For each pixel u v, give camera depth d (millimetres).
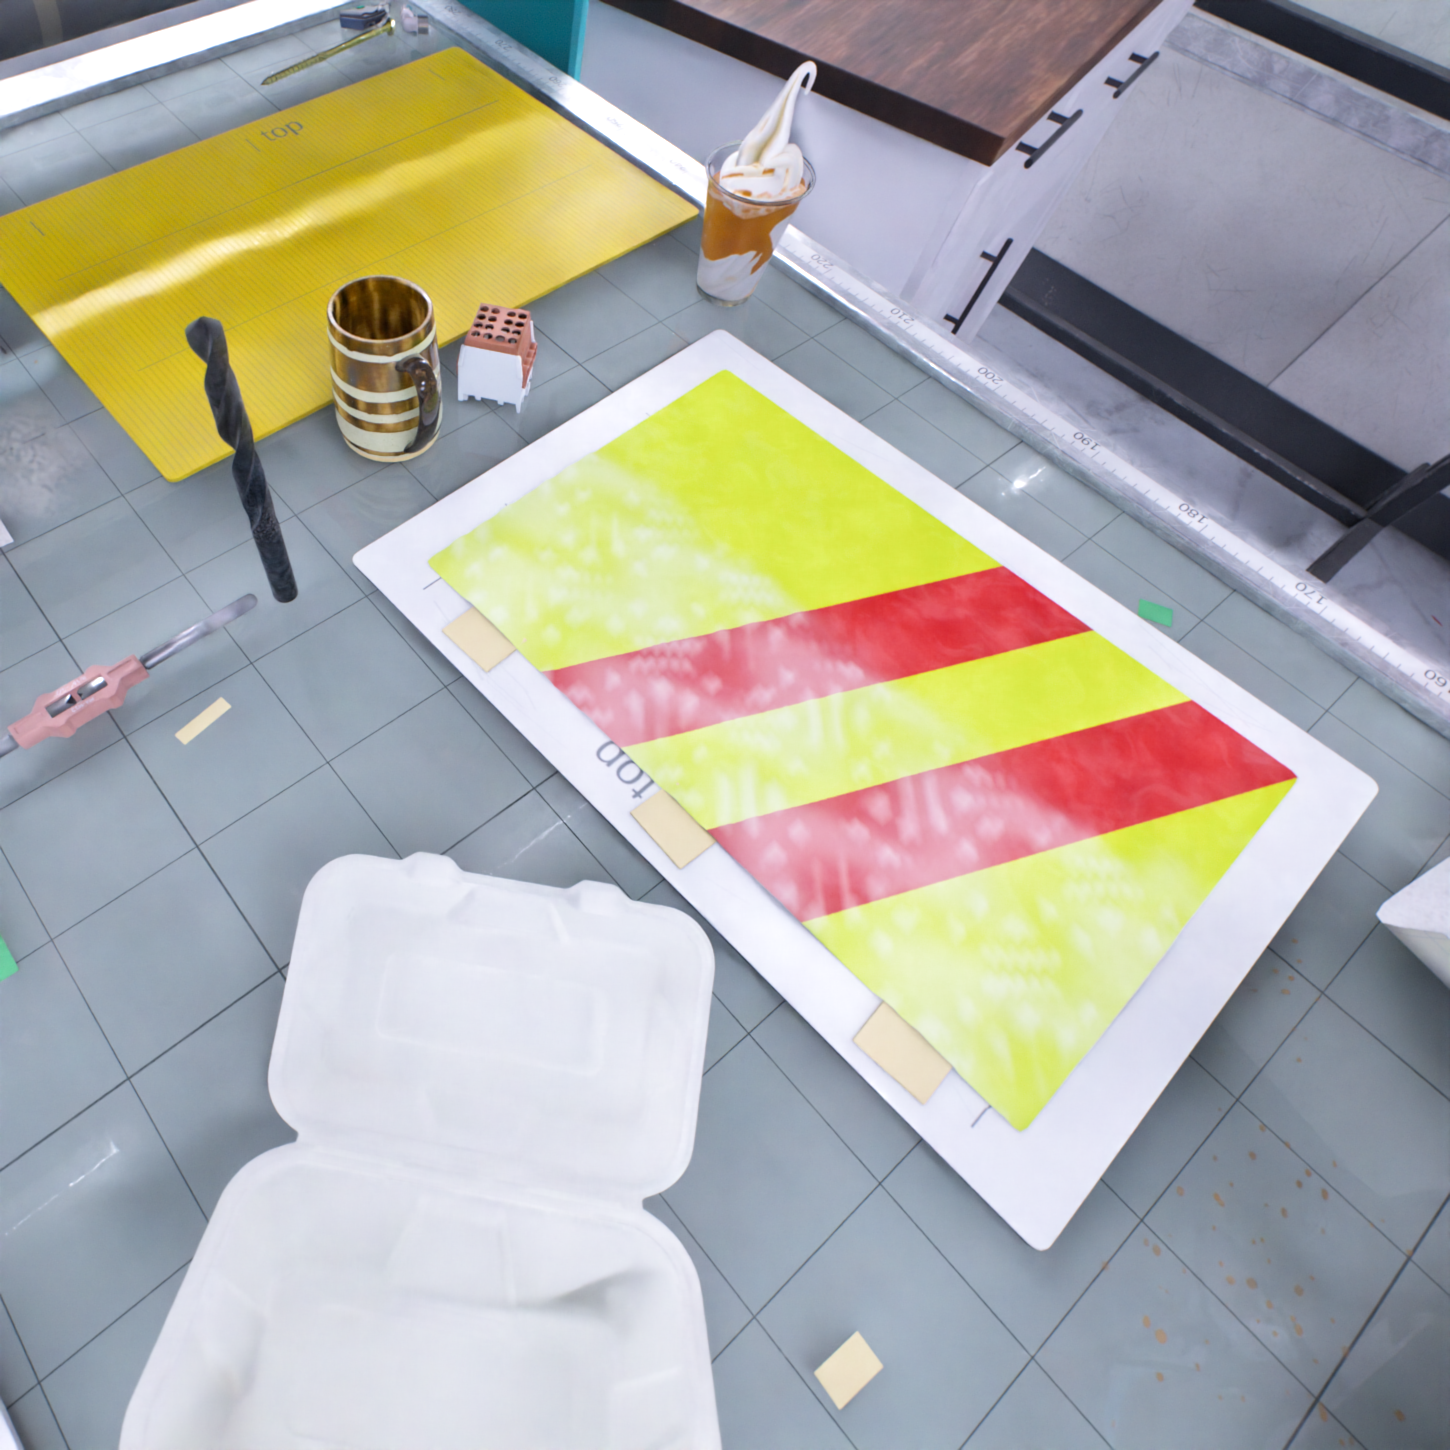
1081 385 2012
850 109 904
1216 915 462
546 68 850
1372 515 1612
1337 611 564
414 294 540
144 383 623
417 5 903
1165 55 1710
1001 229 1210
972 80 866
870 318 688
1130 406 1983
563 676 518
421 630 531
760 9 922
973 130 832
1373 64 1307
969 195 889
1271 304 1793
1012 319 2115
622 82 1044
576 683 515
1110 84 1095
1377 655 549
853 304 695
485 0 942
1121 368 1813
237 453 424
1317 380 1802
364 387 538
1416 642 1695
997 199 1027
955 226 918
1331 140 1595
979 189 883
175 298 667
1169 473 1888
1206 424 1747
